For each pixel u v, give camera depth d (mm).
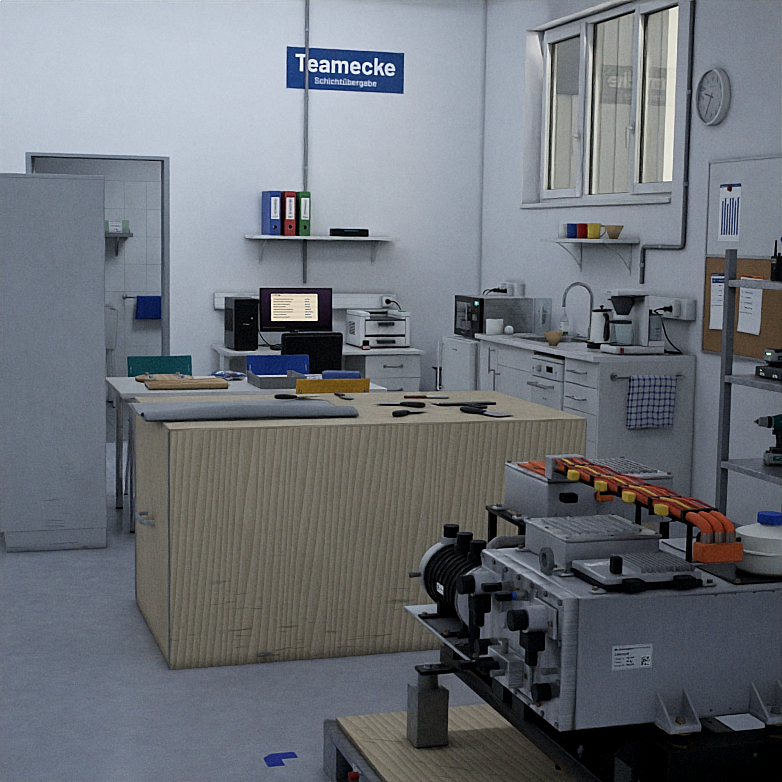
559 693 2803
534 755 3749
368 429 5073
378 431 5085
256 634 5030
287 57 10222
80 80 9810
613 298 7712
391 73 10467
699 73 7633
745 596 2900
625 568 2908
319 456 5028
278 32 10187
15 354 6633
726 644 2899
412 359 10027
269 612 5036
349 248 10520
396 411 5266
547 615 2829
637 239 8357
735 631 2902
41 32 9698
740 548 2820
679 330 7892
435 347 10810
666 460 7733
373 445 5085
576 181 9404
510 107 10213
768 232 6990
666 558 2961
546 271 9645
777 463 6399
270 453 4973
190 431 4879
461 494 5208
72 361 6716
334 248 10486
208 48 10049
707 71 7467
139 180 12754
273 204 10014
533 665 2847
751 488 7206
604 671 2821
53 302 6659
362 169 10484
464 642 3500
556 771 3638
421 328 10759
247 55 10138
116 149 9934
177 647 4948
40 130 9766
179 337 10211
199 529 4926
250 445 4948
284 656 5071
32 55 9696
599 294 8861
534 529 3159
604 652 2816
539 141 10030
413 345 10755
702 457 7673
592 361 7544
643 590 2811
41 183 6584
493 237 10578
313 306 10219
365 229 10341
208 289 10237
